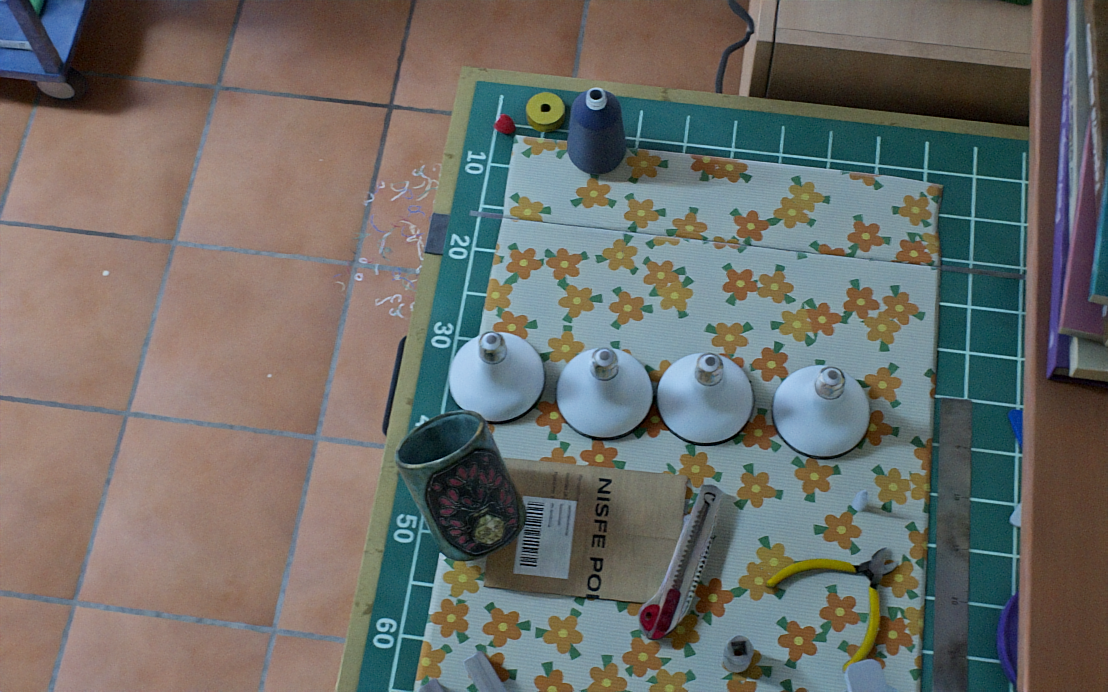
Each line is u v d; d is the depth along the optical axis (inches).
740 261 63.57
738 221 64.34
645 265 63.59
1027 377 35.22
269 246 103.80
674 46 109.73
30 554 95.29
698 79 108.54
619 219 64.51
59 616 93.63
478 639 57.33
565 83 67.56
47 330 101.58
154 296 102.43
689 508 59.25
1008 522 58.80
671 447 60.29
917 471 59.66
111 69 109.97
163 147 107.19
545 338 62.33
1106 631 32.46
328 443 97.87
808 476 59.68
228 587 94.15
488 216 64.75
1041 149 37.30
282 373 99.93
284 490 96.65
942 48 64.45
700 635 57.21
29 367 100.51
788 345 61.97
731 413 59.76
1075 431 34.31
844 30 64.93
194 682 91.79
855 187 64.89
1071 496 33.69
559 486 59.57
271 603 93.69
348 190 105.45
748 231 64.14
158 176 106.24
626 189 65.09
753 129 66.23
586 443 60.43
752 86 67.94
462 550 56.27
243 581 94.29
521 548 58.58
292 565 94.63
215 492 96.69
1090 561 33.08
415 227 104.16
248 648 92.57
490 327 62.58
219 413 98.88
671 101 67.06
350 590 93.91
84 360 100.63
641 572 58.10
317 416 98.65
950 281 63.05
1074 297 33.93
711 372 57.76
